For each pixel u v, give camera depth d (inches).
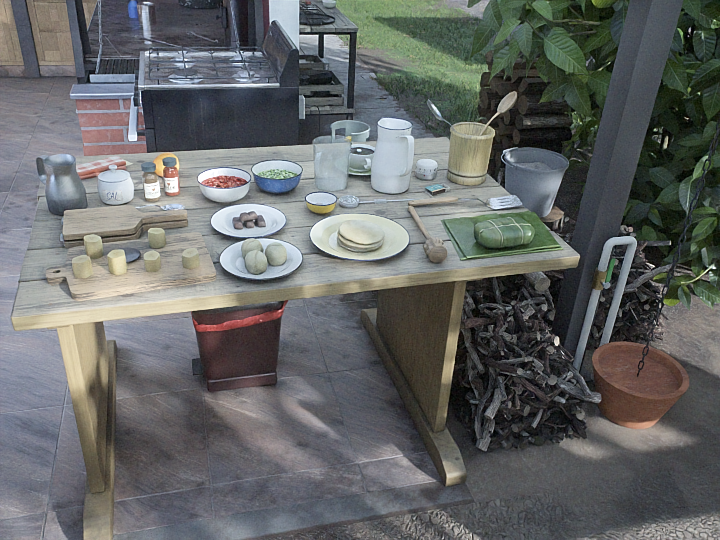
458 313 77.63
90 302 59.27
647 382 92.60
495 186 85.21
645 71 79.25
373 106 210.28
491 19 100.92
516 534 77.72
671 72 98.86
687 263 134.28
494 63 97.37
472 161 83.05
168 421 90.30
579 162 146.86
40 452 84.86
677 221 127.81
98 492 76.30
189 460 84.72
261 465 84.54
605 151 85.14
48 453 84.77
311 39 282.76
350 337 107.99
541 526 78.85
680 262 126.87
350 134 142.45
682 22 101.55
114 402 90.59
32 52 213.46
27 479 81.24
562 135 154.17
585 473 86.26
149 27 161.50
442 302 79.32
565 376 88.90
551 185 121.60
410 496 81.52
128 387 95.62
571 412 89.03
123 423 89.64
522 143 153.18
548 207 125.06
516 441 88.47
